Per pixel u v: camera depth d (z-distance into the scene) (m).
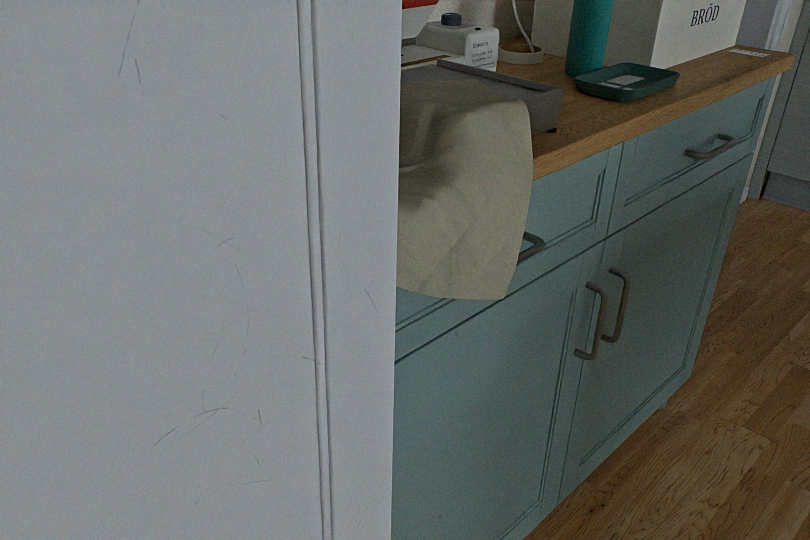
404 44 1.255
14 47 0.264
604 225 1.083
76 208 0.303
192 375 0.383
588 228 1.046
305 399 0.460
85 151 0.297
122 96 0.300
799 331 2.161
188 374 0.381
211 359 0.389
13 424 0.319
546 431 1.233
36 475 0.337
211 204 0.352
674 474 1.625
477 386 0.987
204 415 0.400
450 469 1.019
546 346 1.105
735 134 1.376
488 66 1.146
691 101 1.101
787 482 1.615
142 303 0.344
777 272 2.486
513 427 1.126
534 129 0.892
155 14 0.298
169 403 0.379
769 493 1.584
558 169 0.880
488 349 0.971
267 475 0.460
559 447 1.290
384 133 0.414
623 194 1.091
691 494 1.574
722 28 1.363
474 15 1.363
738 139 1.396
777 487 1.601
